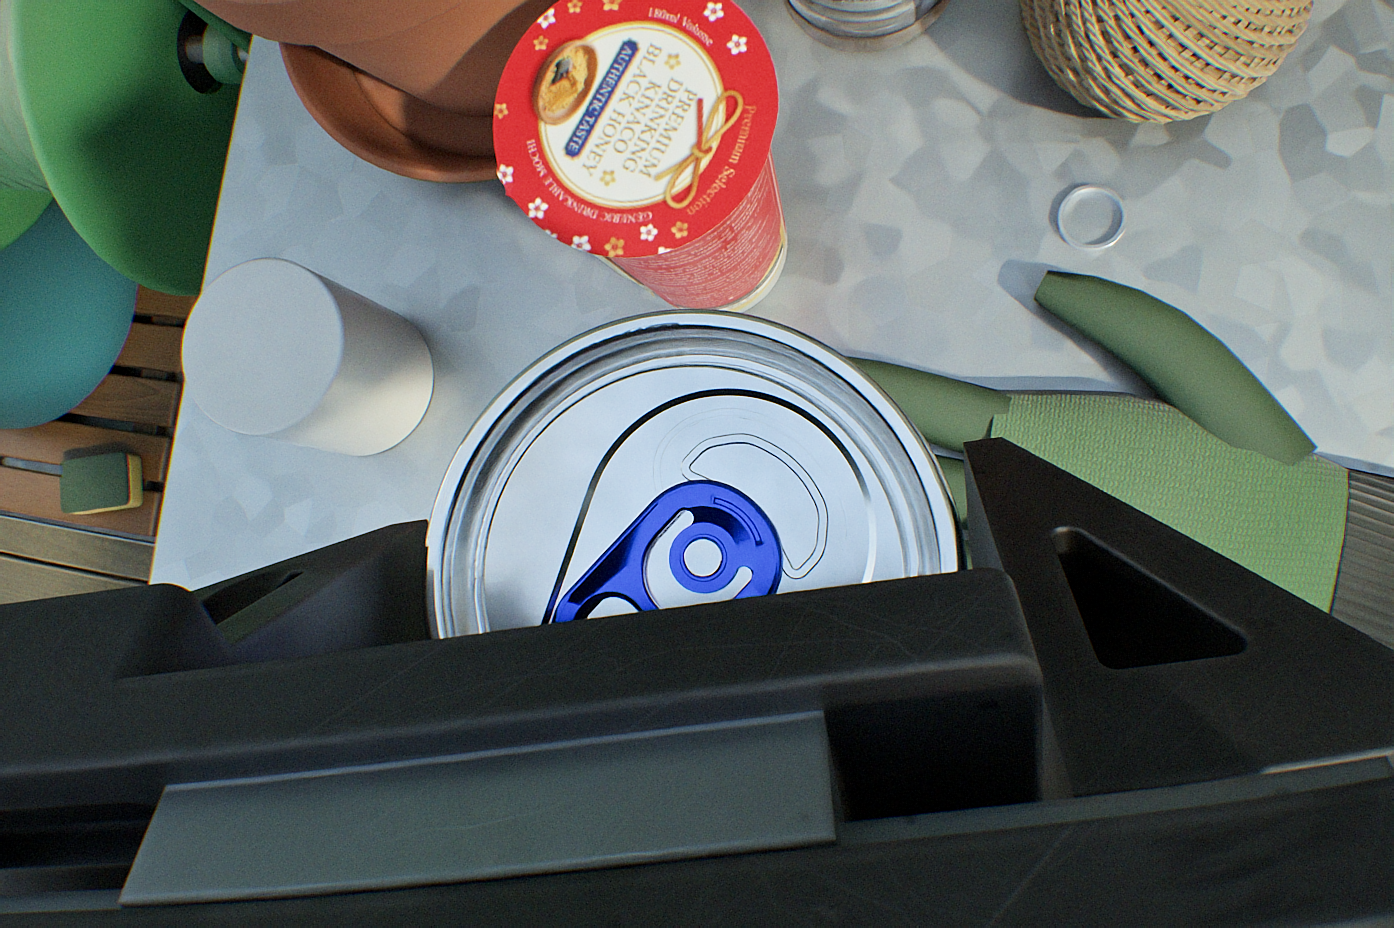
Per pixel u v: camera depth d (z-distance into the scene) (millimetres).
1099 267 346
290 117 405
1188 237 342
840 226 363
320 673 67
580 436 115
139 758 64
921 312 355
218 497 394
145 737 65
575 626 66
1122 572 98
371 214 394
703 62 260
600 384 117
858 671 59
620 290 374
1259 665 85
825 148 366
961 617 61
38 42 600
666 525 111
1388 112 334
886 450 112
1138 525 100
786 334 109
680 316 111
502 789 61
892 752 63
